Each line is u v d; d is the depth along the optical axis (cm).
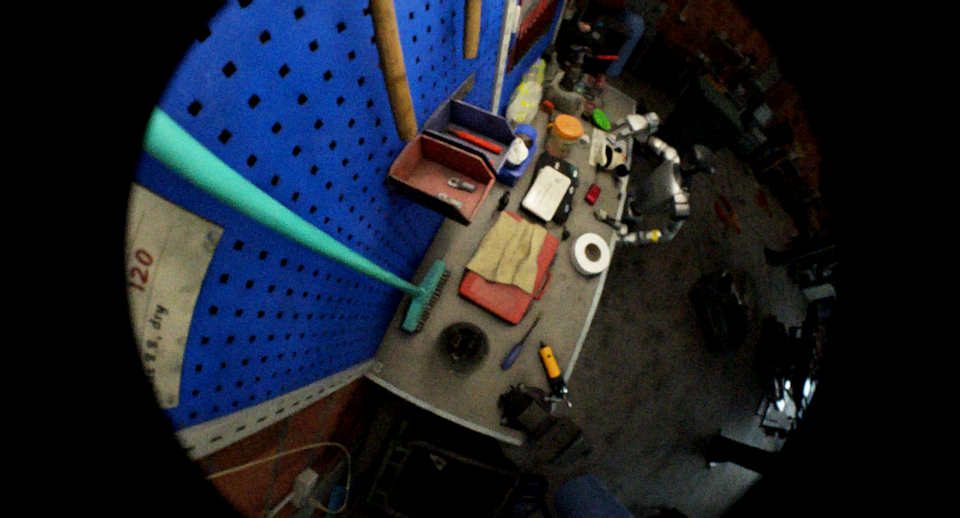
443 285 83.1
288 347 28.2
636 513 120.6
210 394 13.1
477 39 29.5
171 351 8.3
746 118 205.8
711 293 155.9
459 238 89.4
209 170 8.0
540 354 80.6
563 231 90.5
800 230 250.1
